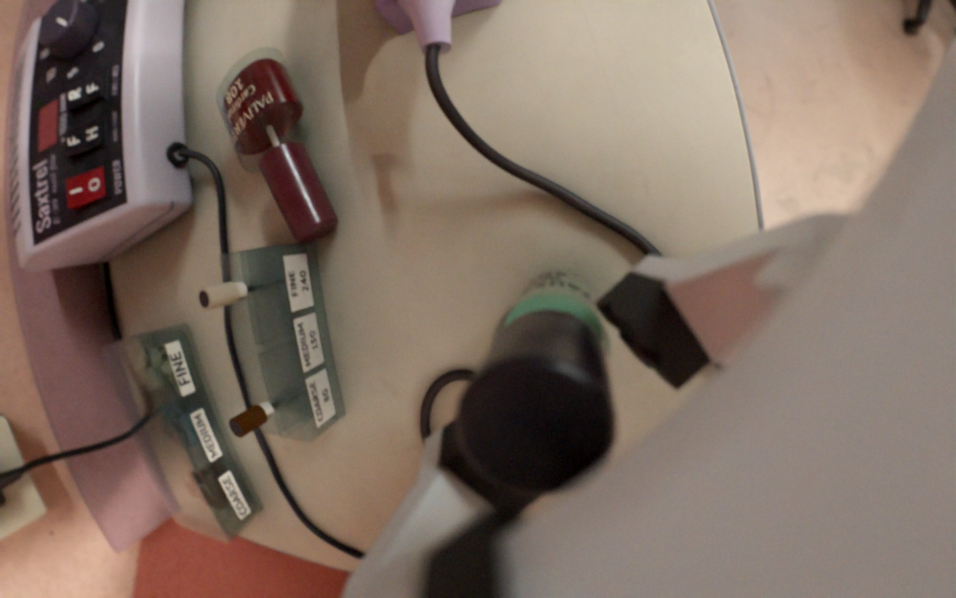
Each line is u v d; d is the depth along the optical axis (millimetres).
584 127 109
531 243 119
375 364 142
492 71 113
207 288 102
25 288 141
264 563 310
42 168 106
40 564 110
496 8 108
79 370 174
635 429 120
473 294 127
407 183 127
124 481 187
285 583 326
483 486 58
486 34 111
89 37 103
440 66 117
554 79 108
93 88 107
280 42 131
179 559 222
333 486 162
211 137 149
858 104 657
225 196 151
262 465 176
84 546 148
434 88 91
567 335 52
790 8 662
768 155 769
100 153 114
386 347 140
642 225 110
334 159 133
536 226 118
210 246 158
